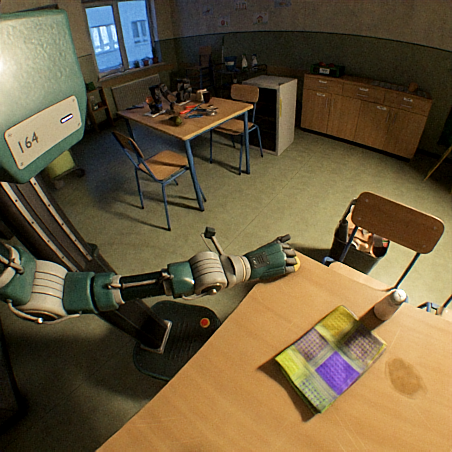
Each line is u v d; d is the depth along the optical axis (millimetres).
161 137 3178
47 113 231
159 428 272
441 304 1032
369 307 502
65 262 390
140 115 1848
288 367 386
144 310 700
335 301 530
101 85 3463
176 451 236
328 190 2071
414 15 1875
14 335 799
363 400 312
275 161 2526
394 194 1969
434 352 362
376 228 801
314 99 2785
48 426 458
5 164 177
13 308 185
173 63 4602
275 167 2425
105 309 297
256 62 3261
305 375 372
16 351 722
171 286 347
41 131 226
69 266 400
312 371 377
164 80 4580
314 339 439
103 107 3453
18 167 197
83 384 705
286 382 369
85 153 2881
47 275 259
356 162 2468
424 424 232
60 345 849
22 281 201
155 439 250
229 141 2975
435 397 273
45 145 238
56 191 2114
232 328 484
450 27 1694
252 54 3165
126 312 593
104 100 3465
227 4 3209
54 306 237
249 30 3259
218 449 248
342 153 2645
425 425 229
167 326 866
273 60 3308
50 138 245
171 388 351
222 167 2452
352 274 884
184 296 357
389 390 318
